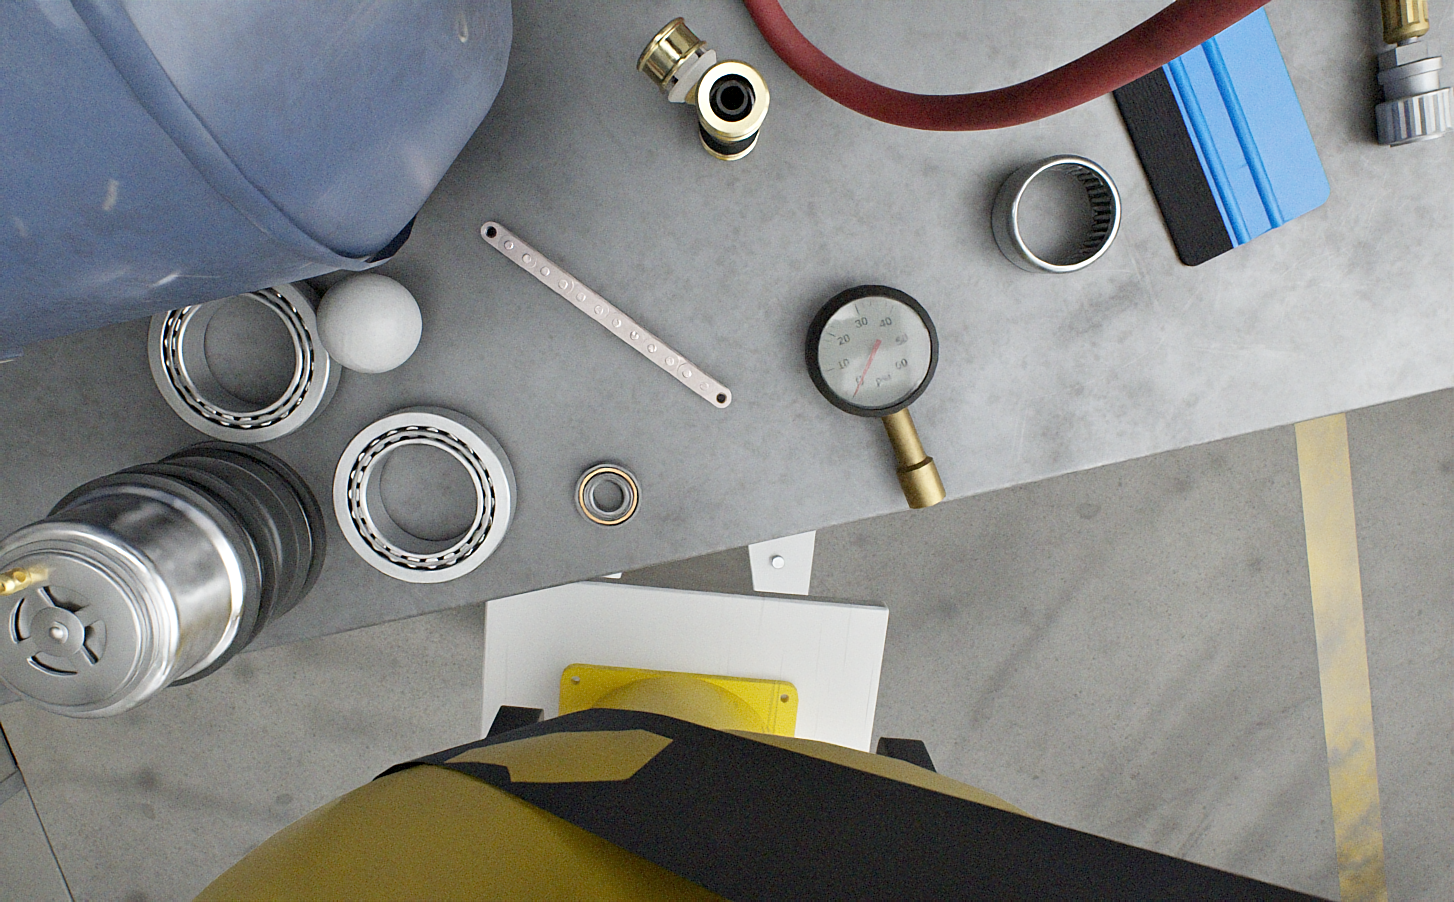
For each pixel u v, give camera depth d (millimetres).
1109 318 421
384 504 431
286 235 232
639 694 481
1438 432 1340
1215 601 1383
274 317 414
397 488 430
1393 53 386
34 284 231
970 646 1390
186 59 190
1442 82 404
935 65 399
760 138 403
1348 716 1423
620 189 406
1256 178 403
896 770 57
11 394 419
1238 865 1470
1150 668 1402
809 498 434
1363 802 1452
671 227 410
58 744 1396
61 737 1394
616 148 403
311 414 403
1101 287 418
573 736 58
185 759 1404
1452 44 401
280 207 228
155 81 185
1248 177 404
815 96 400
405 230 328
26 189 201
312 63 209
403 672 1383
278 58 203
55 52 179
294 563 411
